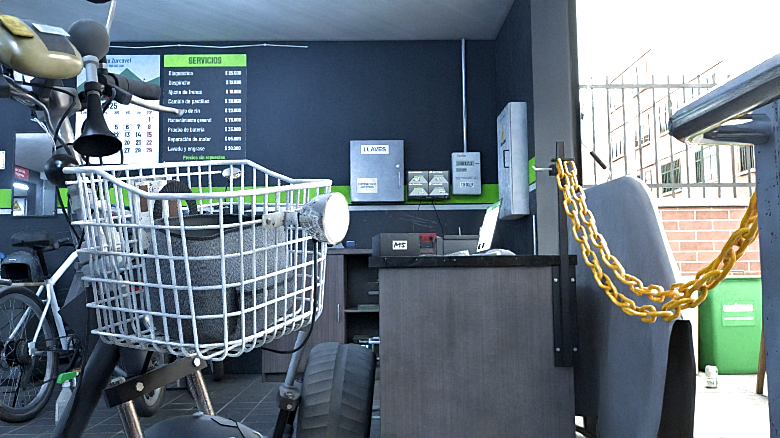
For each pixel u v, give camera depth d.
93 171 0.852
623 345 1.815
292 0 4.132
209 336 0.872
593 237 1.691
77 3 4.137
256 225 0.961
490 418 1.893
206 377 4.498
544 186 3.662
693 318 4.344
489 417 1.893
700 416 3.081
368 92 4.815
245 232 0.942
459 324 1.912
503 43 4.548
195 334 0.828
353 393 2.001
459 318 1.914
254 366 4.641
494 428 1.891
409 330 1.908
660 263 1.599
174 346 0.899
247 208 4.074
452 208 4.759
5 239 4.675
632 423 1.812
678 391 1.719
